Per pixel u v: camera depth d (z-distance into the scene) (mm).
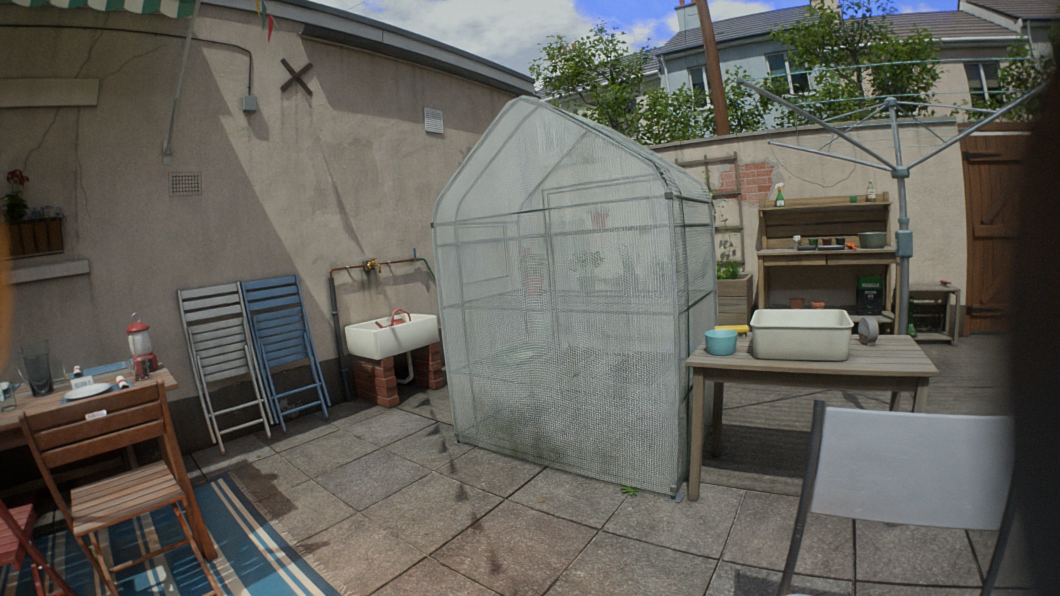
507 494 1808
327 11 2887
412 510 1706
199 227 2295
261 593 1117
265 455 2212
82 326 1686
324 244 3056
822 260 3142
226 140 2407
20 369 1352
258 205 2626
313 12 2812
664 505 1586
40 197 1457
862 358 1236
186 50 1716
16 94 1237
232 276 2485
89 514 790
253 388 2578
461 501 1771
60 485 1452
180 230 2193
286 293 2759
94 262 1752
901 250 1566
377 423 2711
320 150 3001
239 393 2493
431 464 2130
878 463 528
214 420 2171
